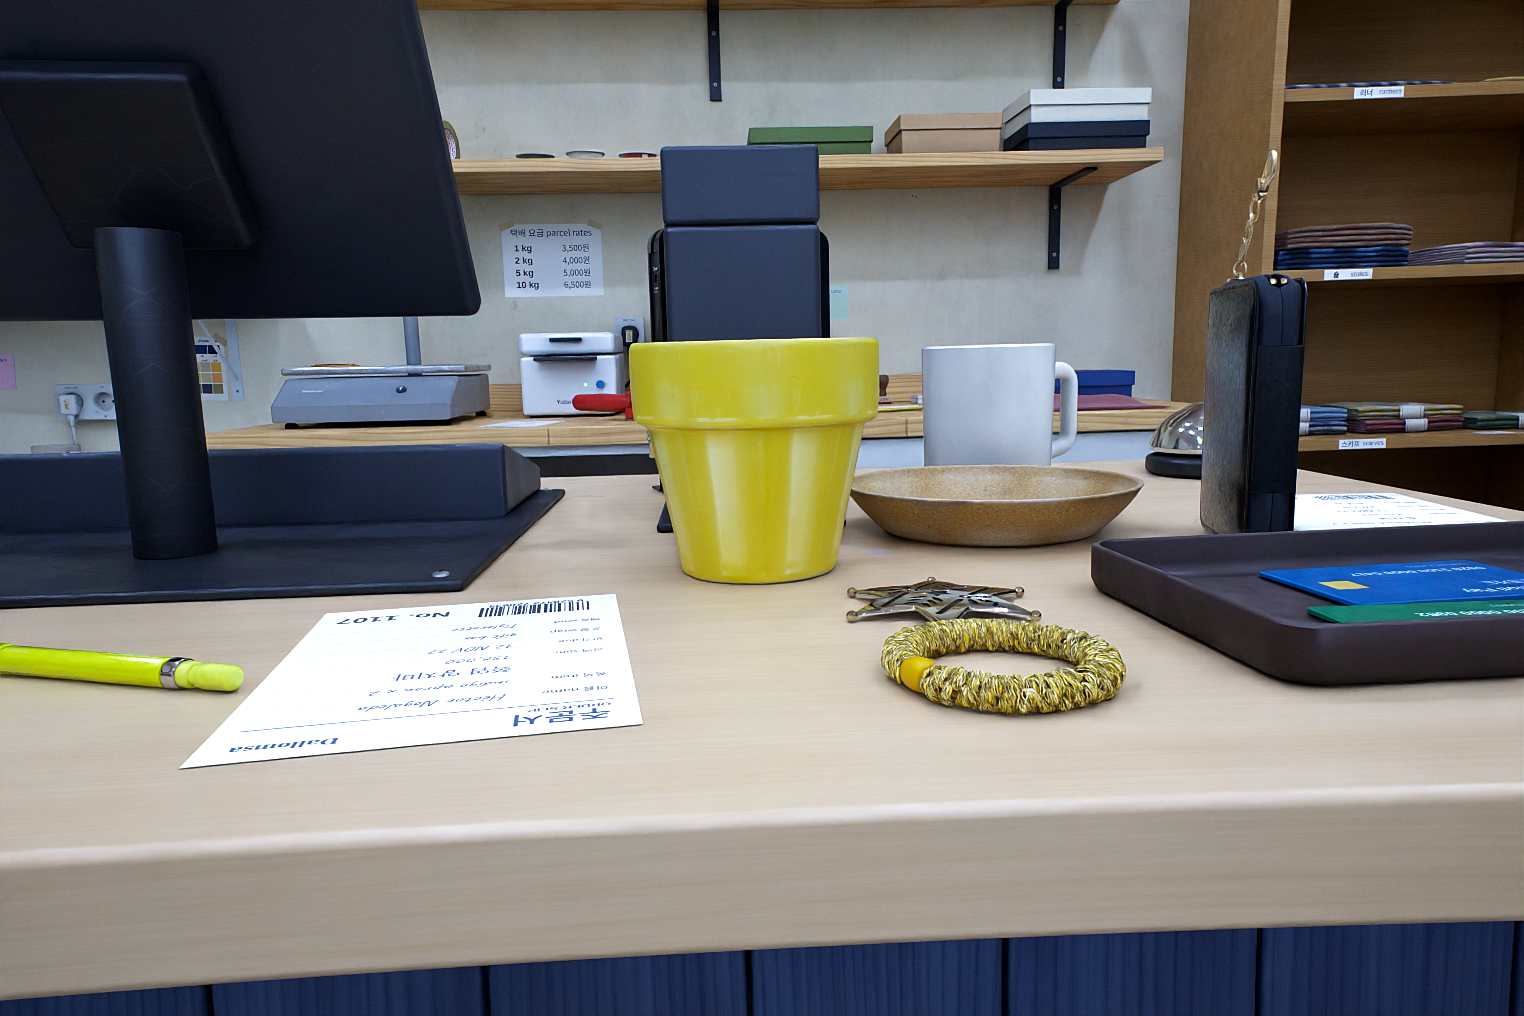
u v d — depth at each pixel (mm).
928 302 2293
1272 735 245
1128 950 393
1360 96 1929
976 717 260
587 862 208
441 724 264
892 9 2196
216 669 294
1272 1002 399
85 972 205
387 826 208
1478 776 221
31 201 488
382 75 457
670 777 227
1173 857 214
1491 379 2364
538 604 390
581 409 1908
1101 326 2321
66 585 424
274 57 450
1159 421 1771
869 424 1746
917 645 299
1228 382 454
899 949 388
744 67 2198
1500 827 216
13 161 475
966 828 211
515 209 2217
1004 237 2280
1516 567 403
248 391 2247
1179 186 2283
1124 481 530
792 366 384
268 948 207
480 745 249
